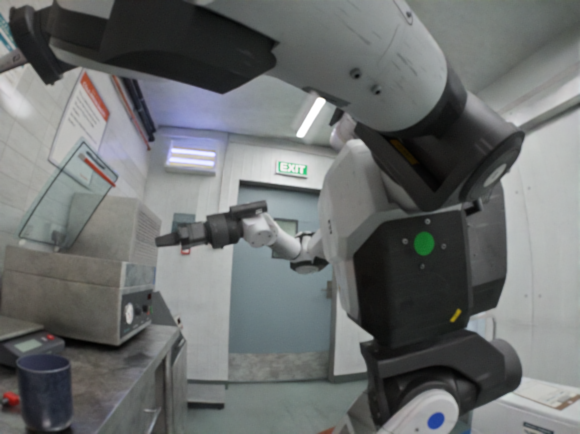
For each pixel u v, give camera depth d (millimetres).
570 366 929
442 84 158
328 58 112
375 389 370
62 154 985
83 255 1076
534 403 748
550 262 1191
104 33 75
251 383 2443
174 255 2362
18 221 728
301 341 2675
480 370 333
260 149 2800
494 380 328
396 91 143
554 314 1109
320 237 772
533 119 1256
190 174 2548
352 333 2675
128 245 1152
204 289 2378
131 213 1184
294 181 2832
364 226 326
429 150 224
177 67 93
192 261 2398
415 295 323
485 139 177
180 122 2513
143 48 79
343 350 2612
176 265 2349
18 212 725
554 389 797
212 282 2411
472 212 330
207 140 2661
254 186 2870
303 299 2772
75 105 1011
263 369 2510
